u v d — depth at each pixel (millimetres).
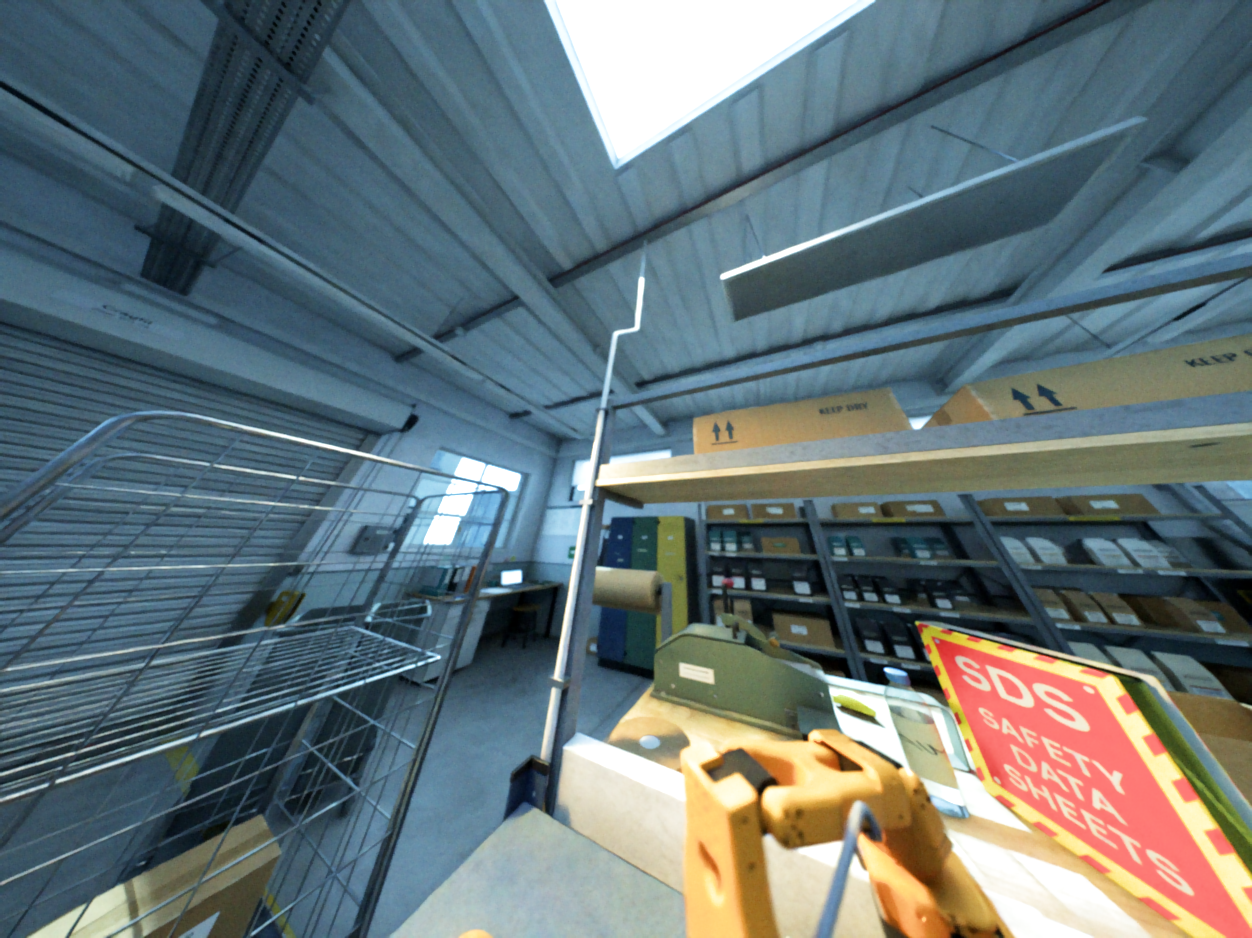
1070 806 354
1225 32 950
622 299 2058
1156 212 1236
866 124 1131
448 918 244
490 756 1352
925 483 499
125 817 1012
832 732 225
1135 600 1541
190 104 1184
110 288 1352
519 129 1226
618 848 319
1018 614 1623
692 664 690
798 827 146
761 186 1335
